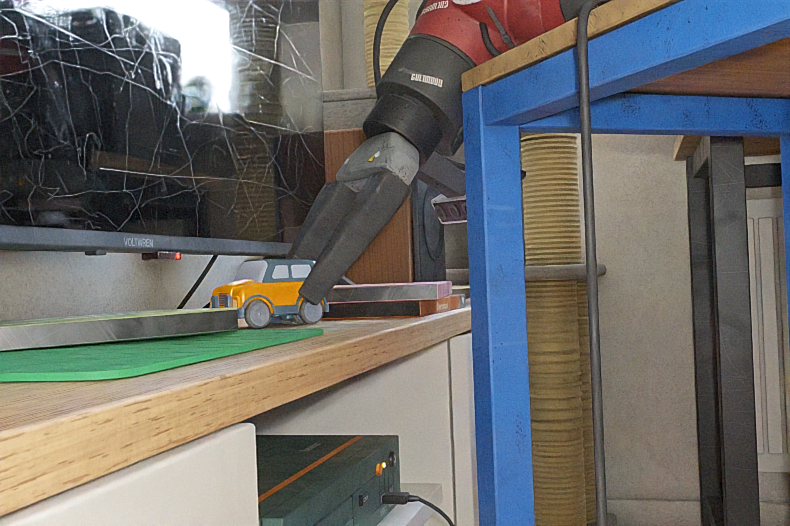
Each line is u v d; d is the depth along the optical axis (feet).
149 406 1.087
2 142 1.925
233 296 2.413
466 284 6.605
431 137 2.672
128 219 2.395
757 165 5.567
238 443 1.331
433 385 3.180
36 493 0.878
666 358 6.289
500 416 2.536
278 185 3.427
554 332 4.907
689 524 6.213
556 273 4.780
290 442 2.821
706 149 4.524
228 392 1.298
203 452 1.224
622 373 6.355
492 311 2.536
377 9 6.235
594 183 6.403
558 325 4.906
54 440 0.908
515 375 2.555
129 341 1.884
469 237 2.626
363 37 6.786
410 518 2.731
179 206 2.668
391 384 3.214
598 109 2.673
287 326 2.493
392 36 6.222
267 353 1.610
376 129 2.689
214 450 1.255
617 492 6.359
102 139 2.292
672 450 6.278
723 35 1.672
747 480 3.953
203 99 2.848
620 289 6.360
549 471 4.903
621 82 2.018
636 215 6.338
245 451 1.354
